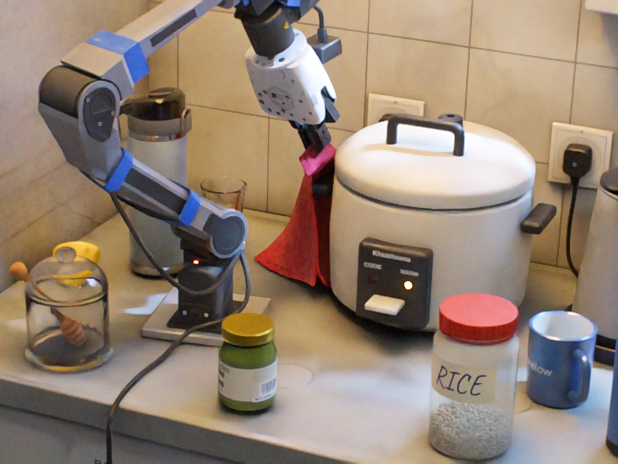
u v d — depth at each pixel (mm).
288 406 2005
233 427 1955
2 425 2101
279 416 1982
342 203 2173
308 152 2247
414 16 2362
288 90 2152
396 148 2155
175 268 2326
